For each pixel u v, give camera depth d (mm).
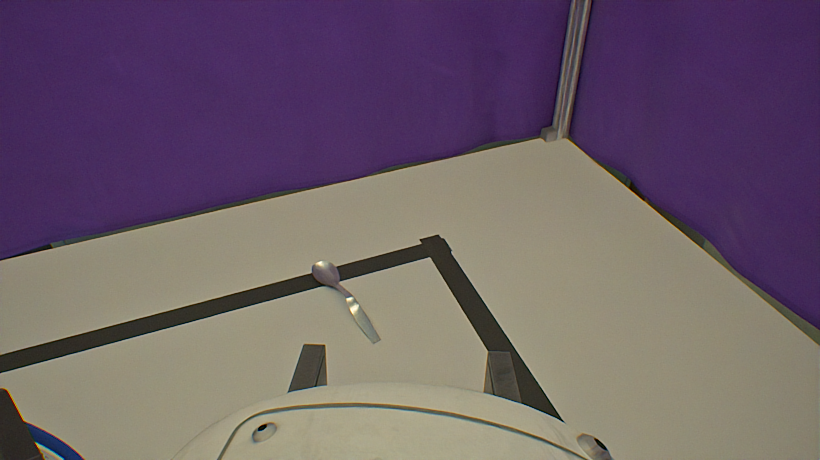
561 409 497
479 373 531
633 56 707
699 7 590
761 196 574
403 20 697
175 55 627
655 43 672
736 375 518
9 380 539
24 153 631
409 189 777
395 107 768
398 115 777
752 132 575
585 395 507
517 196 756
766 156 560
